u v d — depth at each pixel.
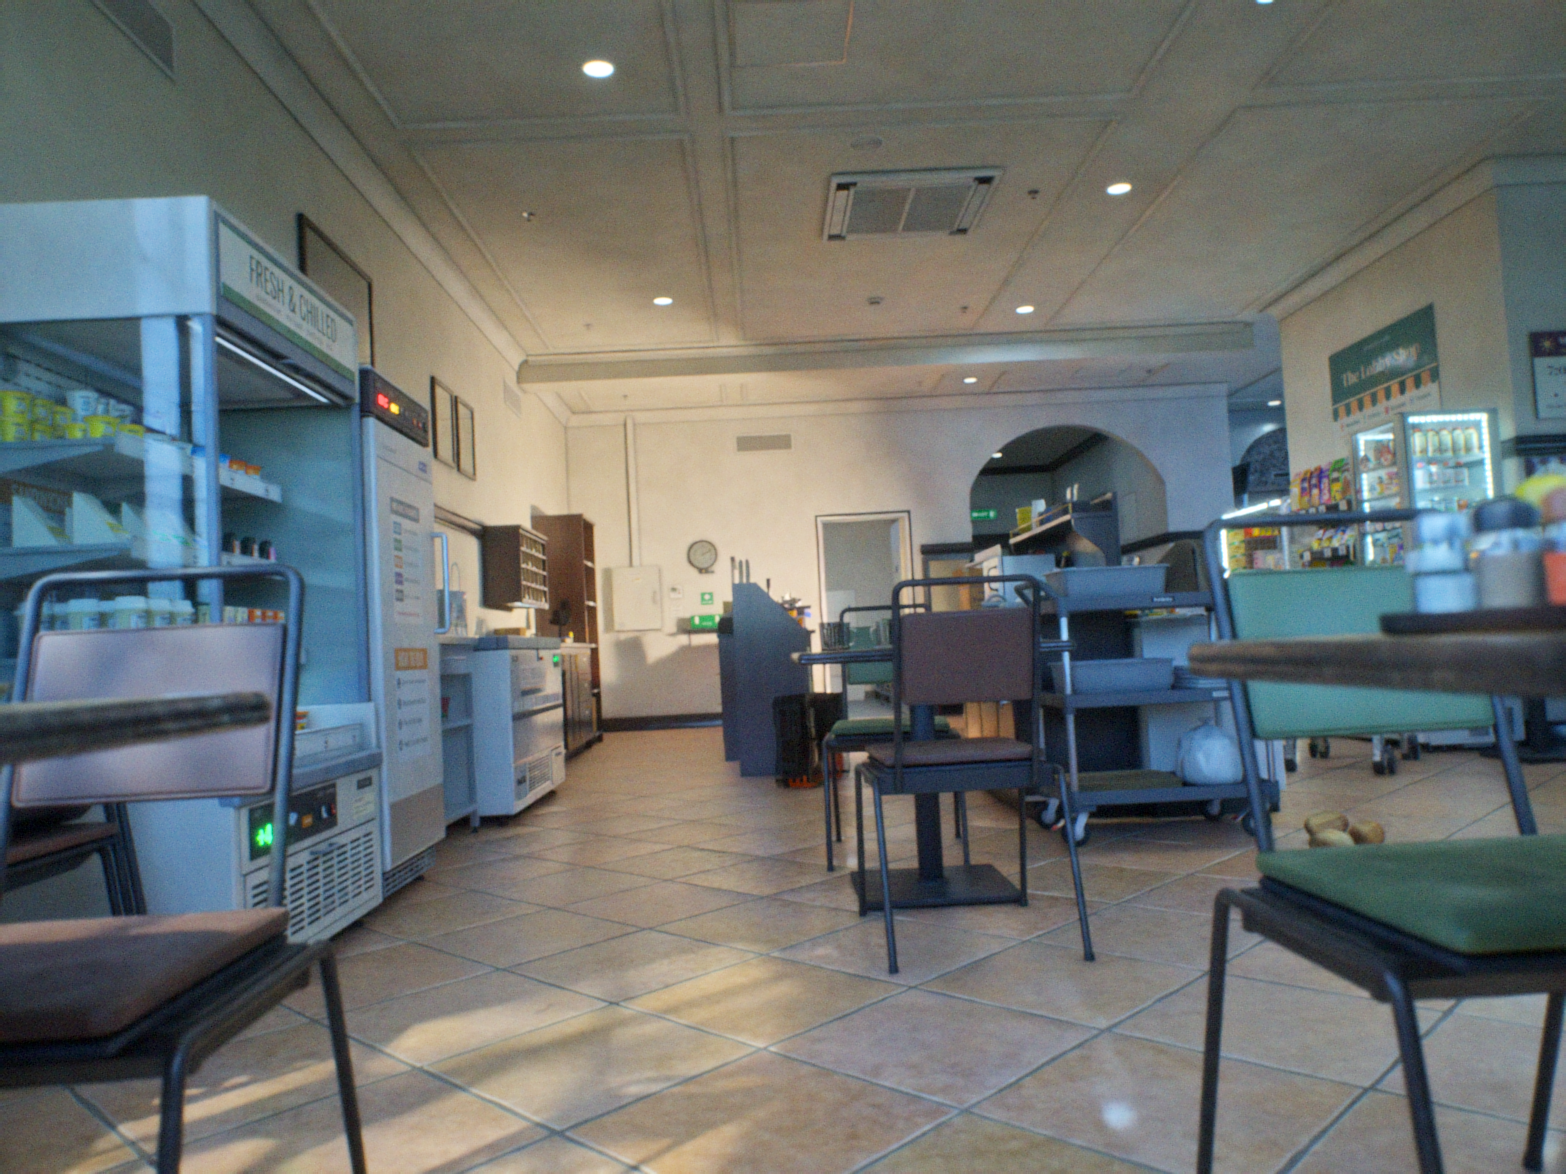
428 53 4.501
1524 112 5.551
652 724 11.074
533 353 8.939
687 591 11.169
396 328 5.966
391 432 3.565
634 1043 2.125
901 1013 2.218
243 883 2.434
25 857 1.913
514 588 7.573
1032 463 15.302
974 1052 1.989
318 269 4.875
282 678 1.406
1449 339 6.619
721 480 11.234
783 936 2.858
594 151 5.441
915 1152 1.611
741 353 9.044
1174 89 5.122
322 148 5.012
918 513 11.246
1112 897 3.097
